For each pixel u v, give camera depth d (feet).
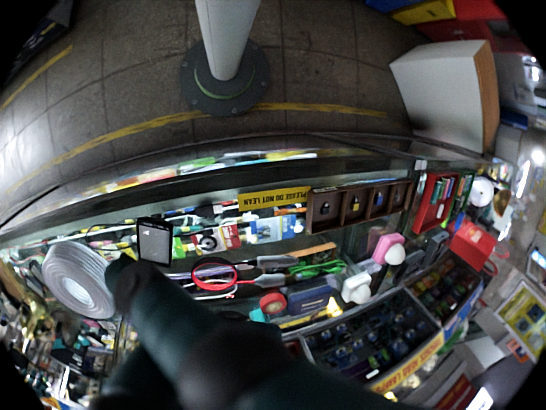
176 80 2.586
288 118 3.563
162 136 3.009
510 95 3.380
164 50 2.193
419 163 1.020
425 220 1.370
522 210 7.427
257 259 0.910
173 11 1.782
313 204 0.913
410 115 4.172
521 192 7.221
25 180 1.765
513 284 2.961
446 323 3.426
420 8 1.657
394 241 1.154
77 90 1.774
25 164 1.630
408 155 1.115
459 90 2.089
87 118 2.183
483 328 10.796
